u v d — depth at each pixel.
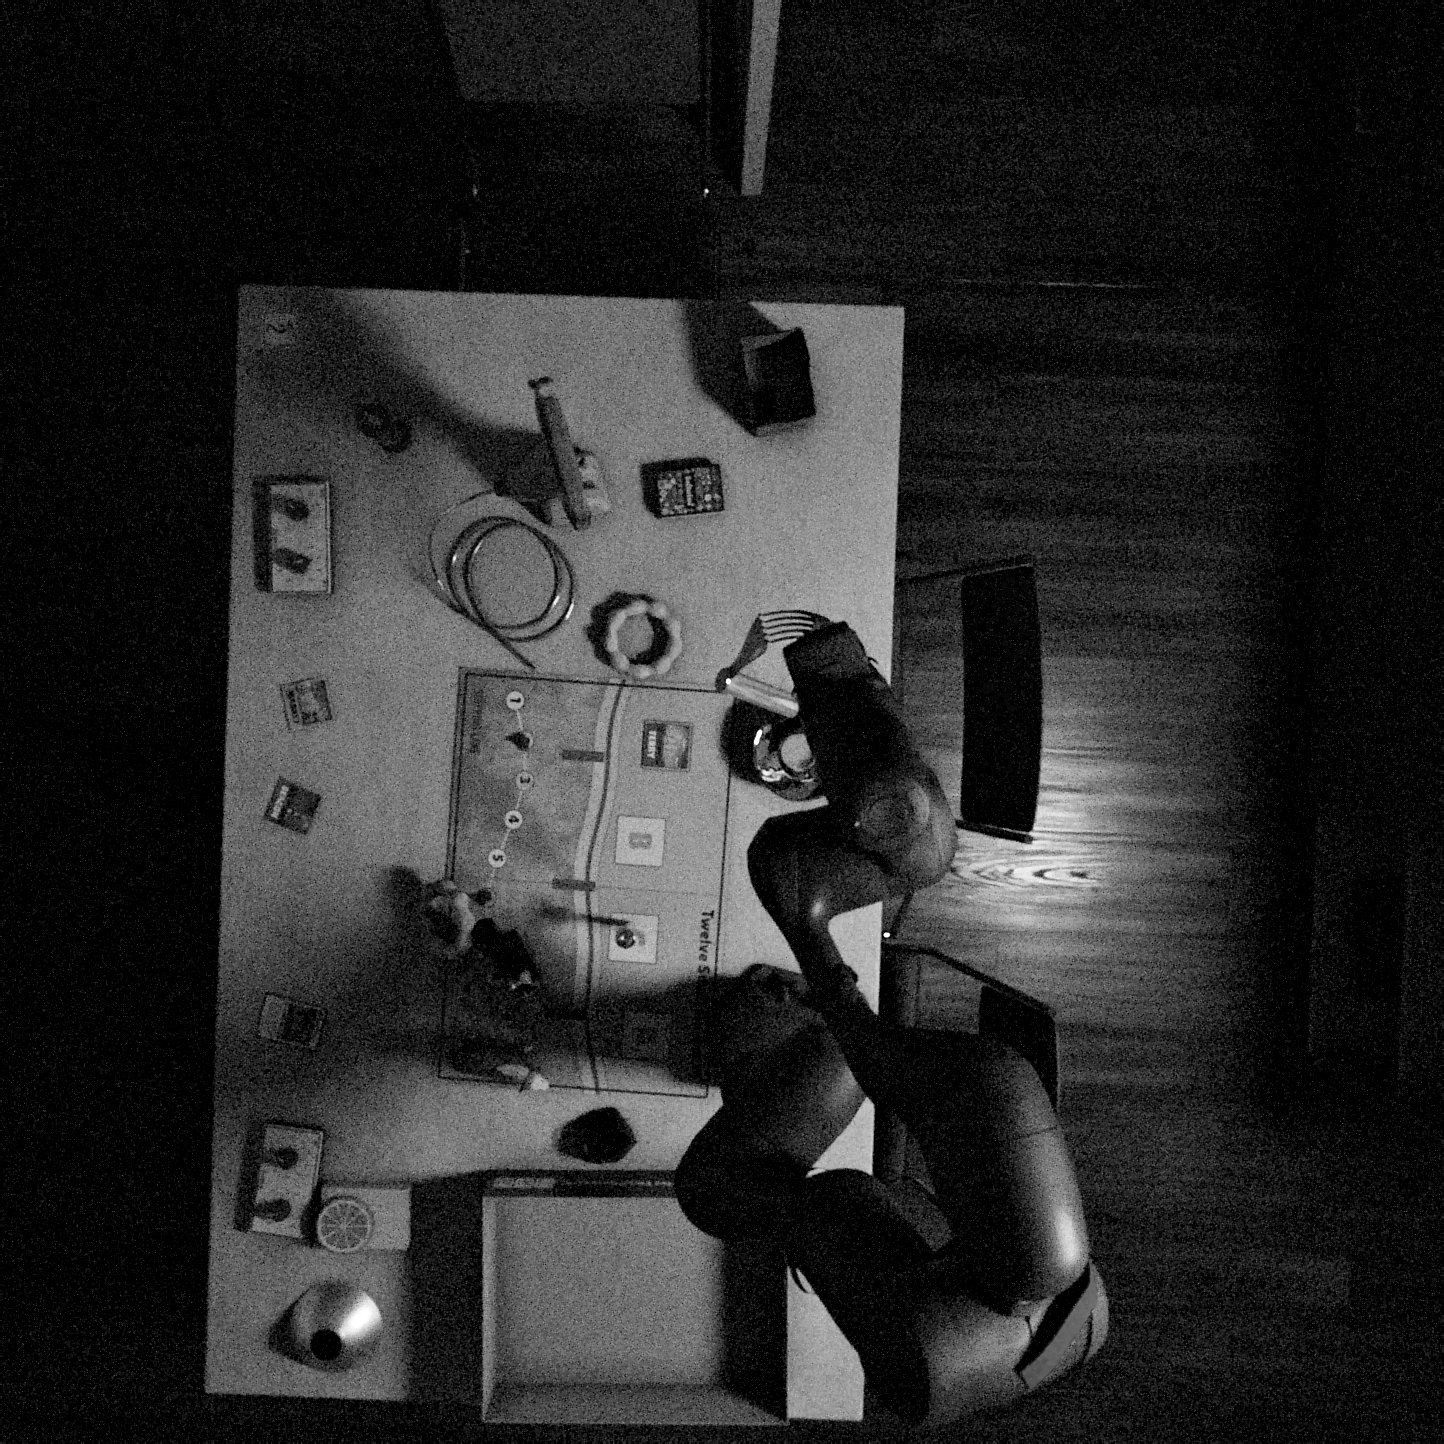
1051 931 2.290
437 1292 1.556
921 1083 0.900
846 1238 1.037
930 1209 2.298
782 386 1.539
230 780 1.553
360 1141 1.555
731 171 2.283
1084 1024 2.291
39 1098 2.318
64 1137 2.318
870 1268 1.009
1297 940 2.284
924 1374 0.847
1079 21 2.272
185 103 2.295
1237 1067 2.288
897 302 2.282
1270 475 2.276
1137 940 2.288
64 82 2.297
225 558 2.303
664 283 1.834
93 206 2.299
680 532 1.542
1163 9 2.270
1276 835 2.283
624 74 1.642
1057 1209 0.851
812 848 0.982
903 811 0.908
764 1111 1.167
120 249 2.299
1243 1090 2.289
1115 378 2.278
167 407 2.301
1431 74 1.878
